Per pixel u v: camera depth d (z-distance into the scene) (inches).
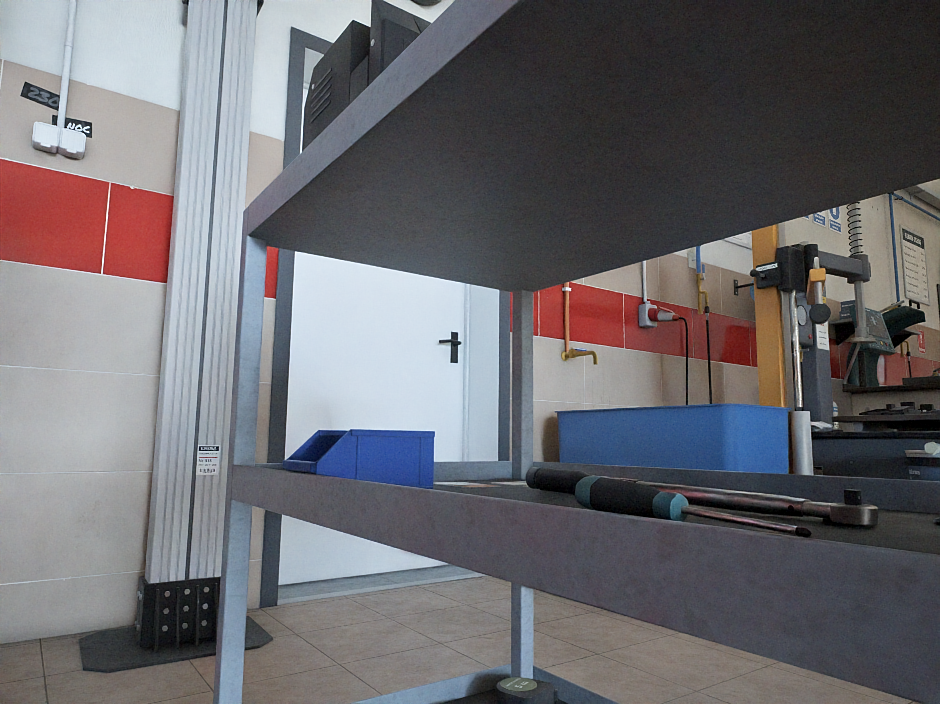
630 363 131.28
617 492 21.18
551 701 36.44
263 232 32.06
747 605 9.15
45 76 75.12
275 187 29.39
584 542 11.83
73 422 73.36
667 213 28.69
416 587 96.13
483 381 113.99
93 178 77.02
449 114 20.26
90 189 76.71
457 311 119.35
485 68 17.74
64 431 72.76
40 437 71.38
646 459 93.60
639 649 68.49
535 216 29.29
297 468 29.86
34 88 74.33
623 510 20.96
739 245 160.06
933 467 83.25
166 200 81.64
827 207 27.72
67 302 74.18
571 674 60.82
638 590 10.74
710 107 19.63
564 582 12.16
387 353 109.76
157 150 81.60
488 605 86.09
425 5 109.45
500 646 68.88
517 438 42.38
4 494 69.00
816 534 17.51
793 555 8.68
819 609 8.35
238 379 31.76
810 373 114.64
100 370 75.46
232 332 74.73
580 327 123.71
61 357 73.30
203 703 53.07
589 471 38.11
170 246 75.05
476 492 30.52
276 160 90.82
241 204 76.84
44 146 73.16
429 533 16.19
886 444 95.78
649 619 10.51
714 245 153.76
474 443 114.61
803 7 15.10
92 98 77.81
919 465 84.17
